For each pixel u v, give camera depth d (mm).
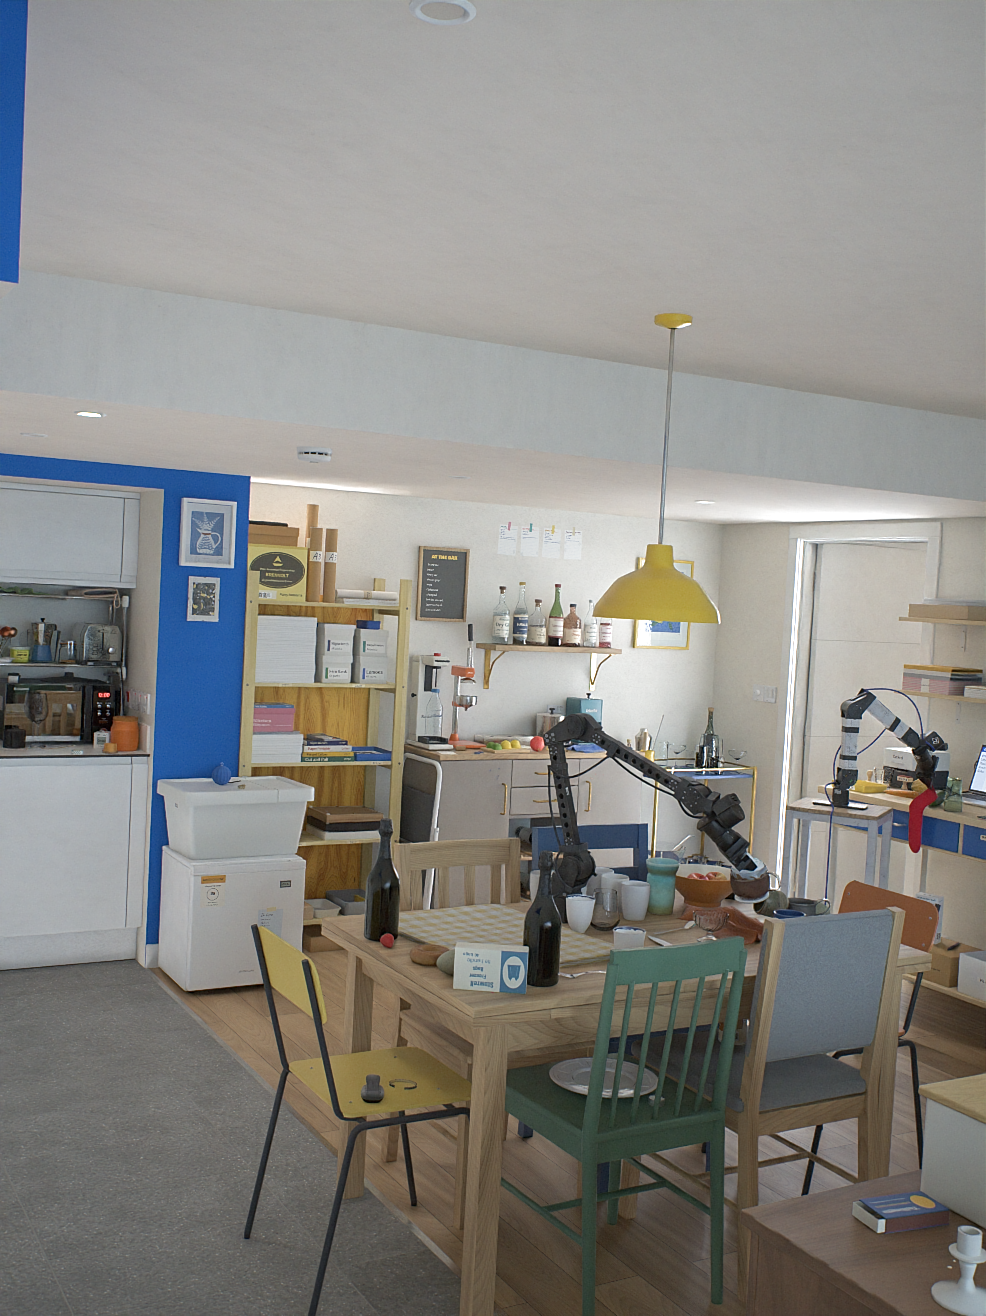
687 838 7525
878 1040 3422
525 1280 3292
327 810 6299
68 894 5633
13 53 1710
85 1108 4207
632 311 3561
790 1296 1891
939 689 5853
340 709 6427
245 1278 3232
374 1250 3402
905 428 4965
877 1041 3421
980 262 2891
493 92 2059
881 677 7204
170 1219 3509
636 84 1997
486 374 4107
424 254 3073
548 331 3889
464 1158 3532
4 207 1717
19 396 3545
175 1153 3913
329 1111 4285
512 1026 3077
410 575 6584
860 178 2374
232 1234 3446
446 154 2362
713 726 7528
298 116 2209
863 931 3328
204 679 5788
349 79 2037
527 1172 3909
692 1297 3253
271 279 3408
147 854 5748
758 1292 1948
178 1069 4582
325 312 3785
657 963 3042
